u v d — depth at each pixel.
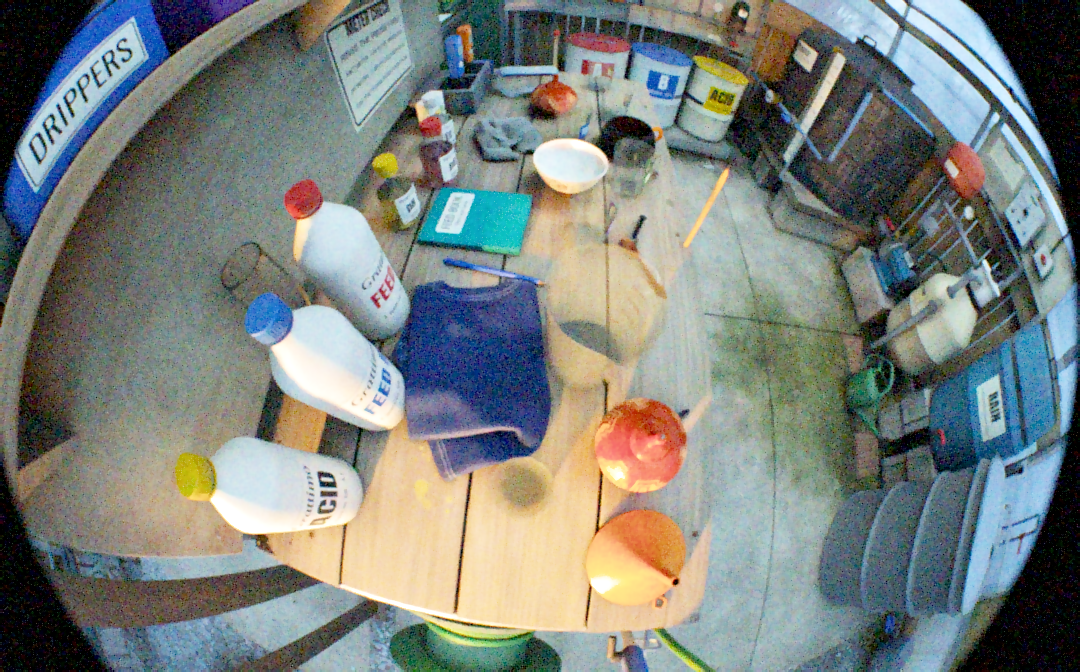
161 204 0.164
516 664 0.424
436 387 0.387
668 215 0.542
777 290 1.511
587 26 1.710
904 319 1.025
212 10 0.069
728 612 0.878
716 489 1.113
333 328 0.244
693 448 0.380
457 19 1.349
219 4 0.069
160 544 0.138
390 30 0.459
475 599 0.303
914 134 0.705
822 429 1.190
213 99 0.181
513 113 0.675
